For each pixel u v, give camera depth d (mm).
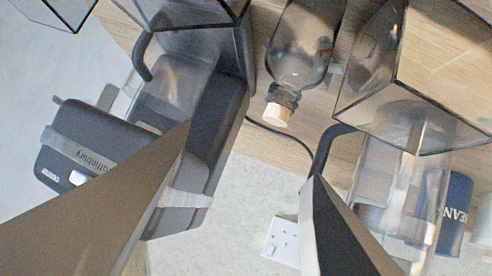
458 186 400
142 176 52
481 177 389
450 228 381
